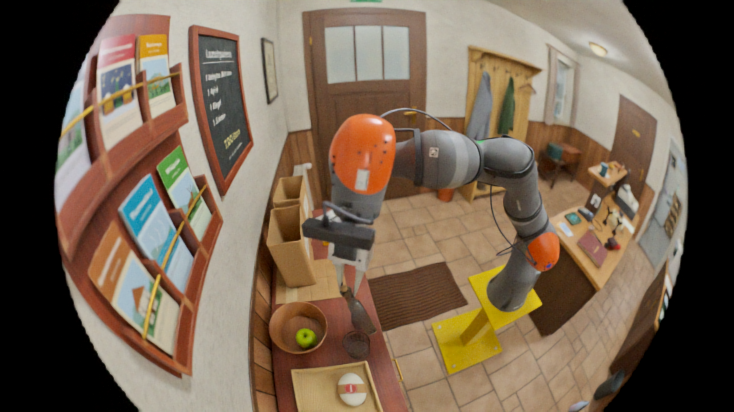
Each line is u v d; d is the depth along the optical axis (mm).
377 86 1985
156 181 258
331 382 513
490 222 2316
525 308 790
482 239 2112
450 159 443
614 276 1197
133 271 145
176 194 308
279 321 672
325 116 2036
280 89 1735
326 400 453
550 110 2482
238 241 647
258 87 1043
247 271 663
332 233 364
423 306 1561
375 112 2132
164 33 184
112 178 115
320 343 584
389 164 423
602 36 691
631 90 1021
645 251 1106
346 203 418
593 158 2474
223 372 290
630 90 1049
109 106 91
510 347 1120
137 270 155
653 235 1186
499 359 1065
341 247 424
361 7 1515
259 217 922
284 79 1769
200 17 314
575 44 1607
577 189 2776
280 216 888
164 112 234
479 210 2505
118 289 99
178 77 261
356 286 470
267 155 1202
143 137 183
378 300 1635
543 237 577
